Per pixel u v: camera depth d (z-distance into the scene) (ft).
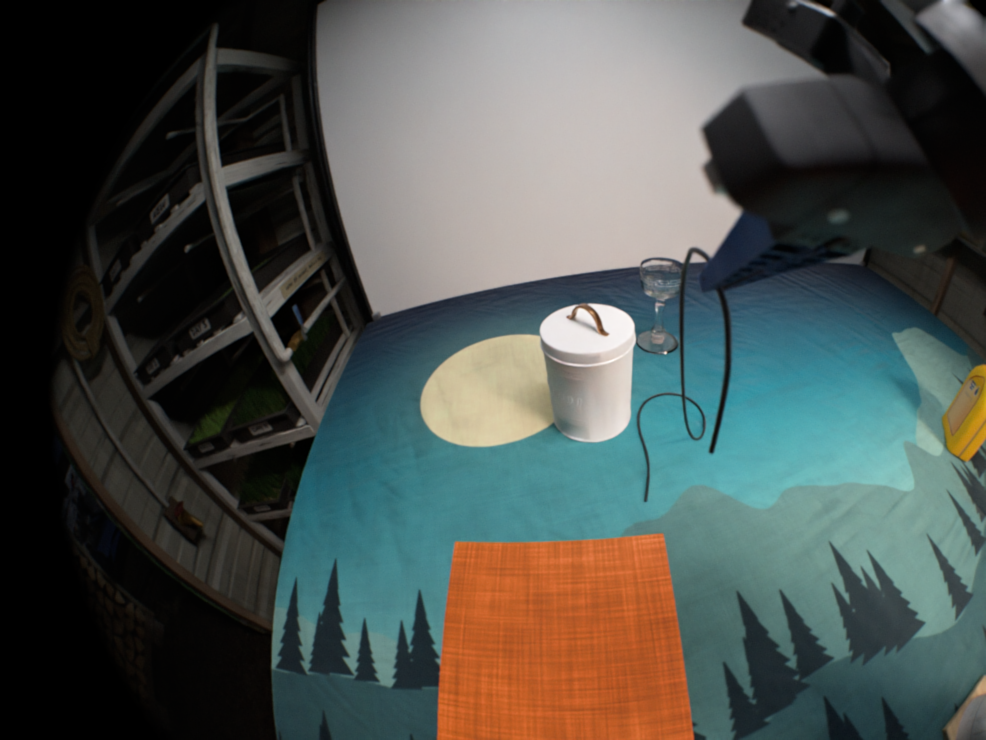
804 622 0.873
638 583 1.048
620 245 2.771
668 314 2.296
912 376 1.776
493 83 1.616
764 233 0.320
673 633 0.914
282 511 2.843
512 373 1.882
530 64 1.572
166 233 0.723
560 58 1.581
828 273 3.062
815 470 1.323
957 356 1.988
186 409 2.150
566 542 1.169
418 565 1.091
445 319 2.406
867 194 0.167
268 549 3.321
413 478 1.381
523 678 0.819
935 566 0.864
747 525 1.176
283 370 1.901
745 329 2.153
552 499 1.307
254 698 1.771
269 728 1.525
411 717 0.676
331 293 2.573
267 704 1.821
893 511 1.108
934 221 0.190
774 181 0.176
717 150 0.201
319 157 1.475
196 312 1.484
